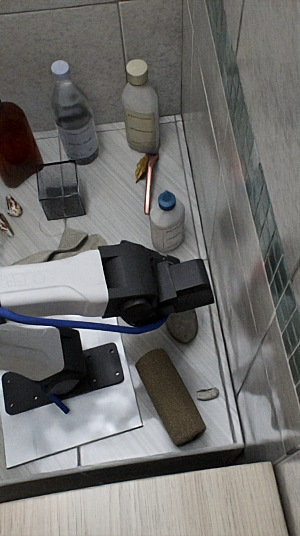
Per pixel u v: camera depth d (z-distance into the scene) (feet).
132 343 3.143
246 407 2.655
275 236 1.616
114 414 2.947
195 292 2.191
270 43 1.437
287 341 1.651
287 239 1.497
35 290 1.872
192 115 3.223
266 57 1.489
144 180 3.618
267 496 2.077
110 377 2.998
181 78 3.560
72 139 3.417
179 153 3.698
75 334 2.697
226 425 2.932
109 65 3.382
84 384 2.989
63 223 3.502
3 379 3.022
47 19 3.052
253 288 2.054
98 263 1.970
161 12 3.103
